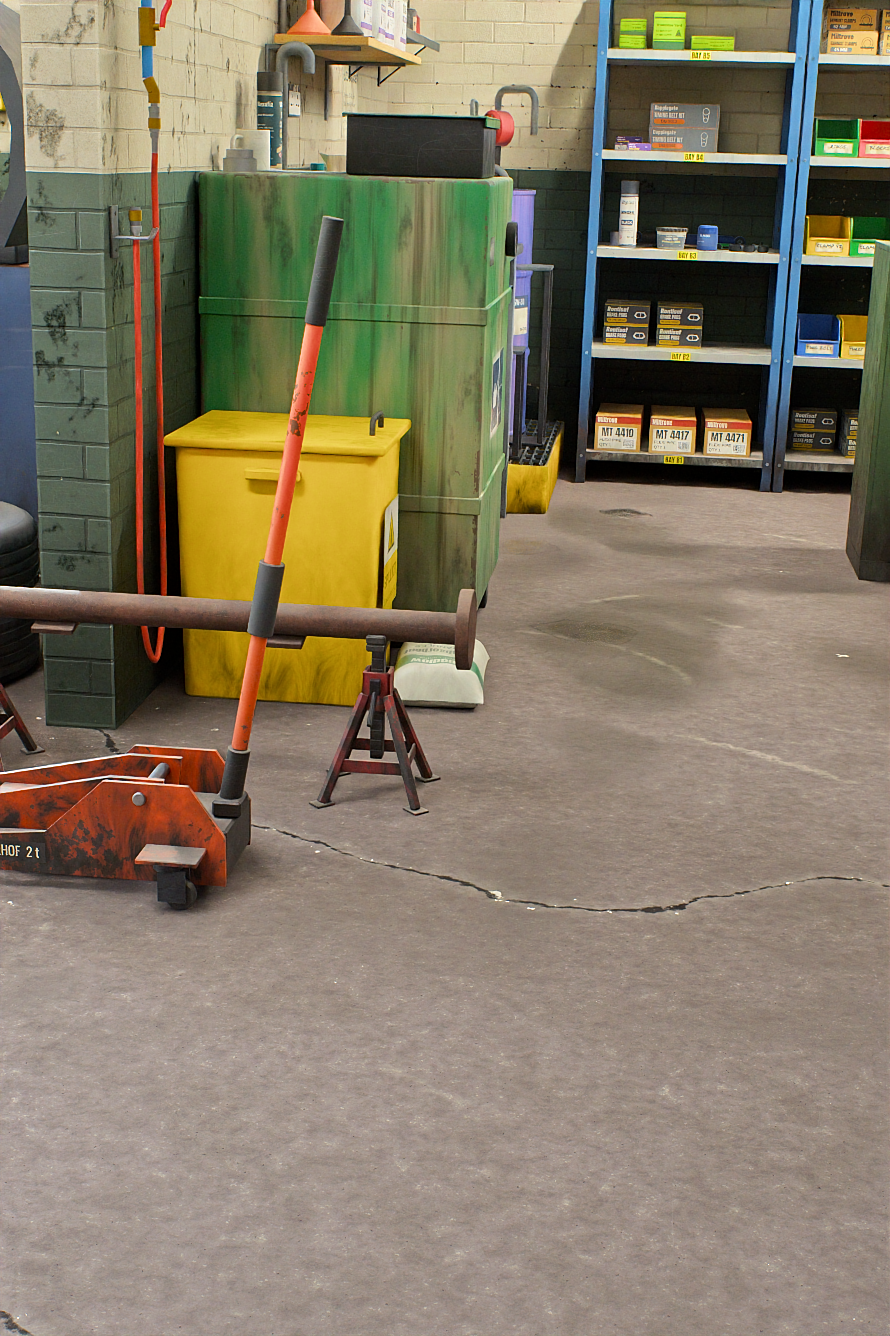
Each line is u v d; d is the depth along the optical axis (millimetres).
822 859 3088
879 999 2577
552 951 2700
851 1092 2317
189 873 2807
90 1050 2365
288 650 3824
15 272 4624
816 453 6629
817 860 3083
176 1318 1831
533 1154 2151
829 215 6621
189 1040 2399
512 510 5964
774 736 3739
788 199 6185
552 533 5669
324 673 3830
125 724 3689
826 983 2622
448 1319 1843
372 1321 1836
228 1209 2021
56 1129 2174
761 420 6819
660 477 6716
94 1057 2347
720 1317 1859
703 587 5017
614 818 3249
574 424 6956
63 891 2862
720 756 3603
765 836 3185
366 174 4057
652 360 6850
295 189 3957
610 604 4795
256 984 2565
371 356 4041
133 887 2885
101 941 2687
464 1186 2080
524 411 6601
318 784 3376
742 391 6841
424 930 2759
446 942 2719
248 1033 2423
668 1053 2403
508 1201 2053
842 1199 2077
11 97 4075
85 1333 1804
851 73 6473
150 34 3386
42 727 3654
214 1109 2230
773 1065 2380
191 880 2834
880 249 5122
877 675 4207
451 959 2663
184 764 2973
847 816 3294
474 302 3978
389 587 3934
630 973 2635
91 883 2896
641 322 6507
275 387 4088
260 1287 1885
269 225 3986
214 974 2592
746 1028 2479
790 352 6330
